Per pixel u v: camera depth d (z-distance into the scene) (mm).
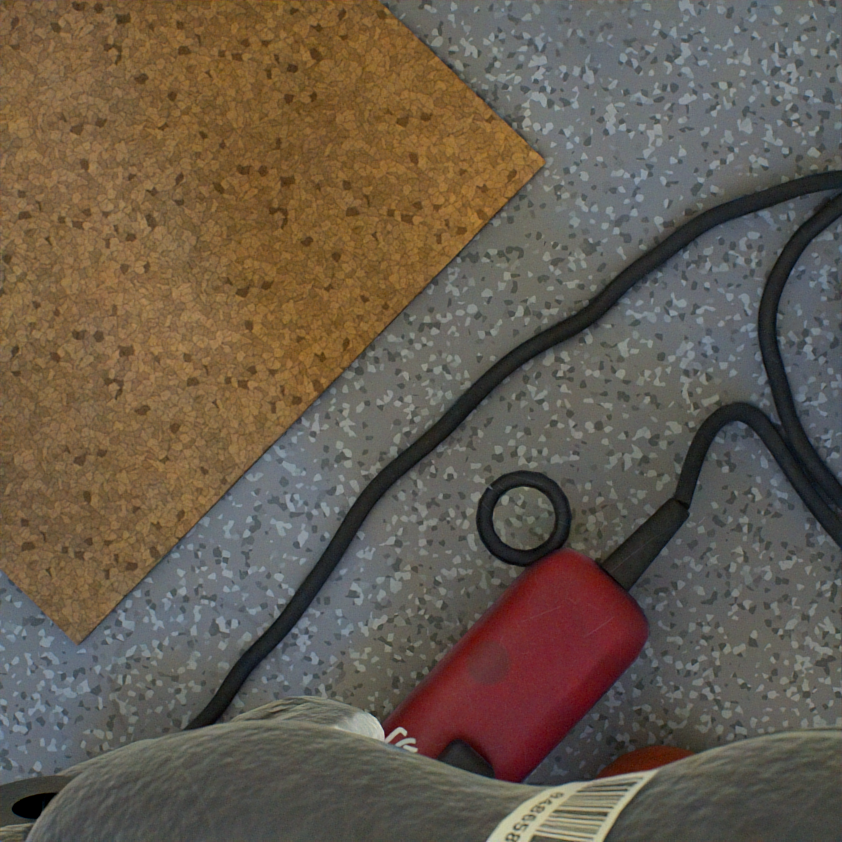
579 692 589
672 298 634
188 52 641
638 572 600
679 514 601
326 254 637
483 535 601
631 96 636
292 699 229
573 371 636
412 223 636
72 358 642
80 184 642
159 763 145
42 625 645
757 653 632
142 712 643
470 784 138
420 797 136
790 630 631
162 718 642
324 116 638
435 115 636
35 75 644
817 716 630
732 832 121
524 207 638
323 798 137
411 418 639
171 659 642
